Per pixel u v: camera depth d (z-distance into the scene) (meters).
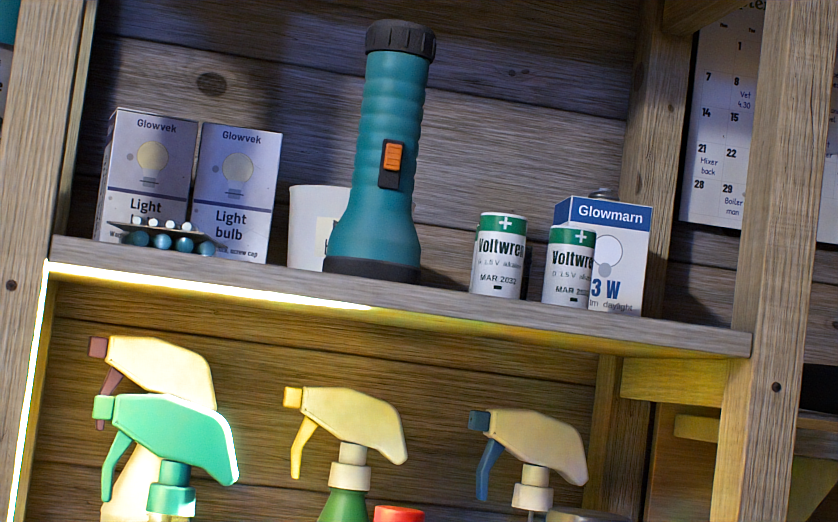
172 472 1.025
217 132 1.168
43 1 0.948
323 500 1.294
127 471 1.150
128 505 1.134
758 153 1.072
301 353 1.297
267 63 1.303
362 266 1.025
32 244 0.939
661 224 1.322
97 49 1.274
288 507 1.288
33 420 1.205
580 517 1.072
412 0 1.332
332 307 1.064
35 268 0.939
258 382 1.288
